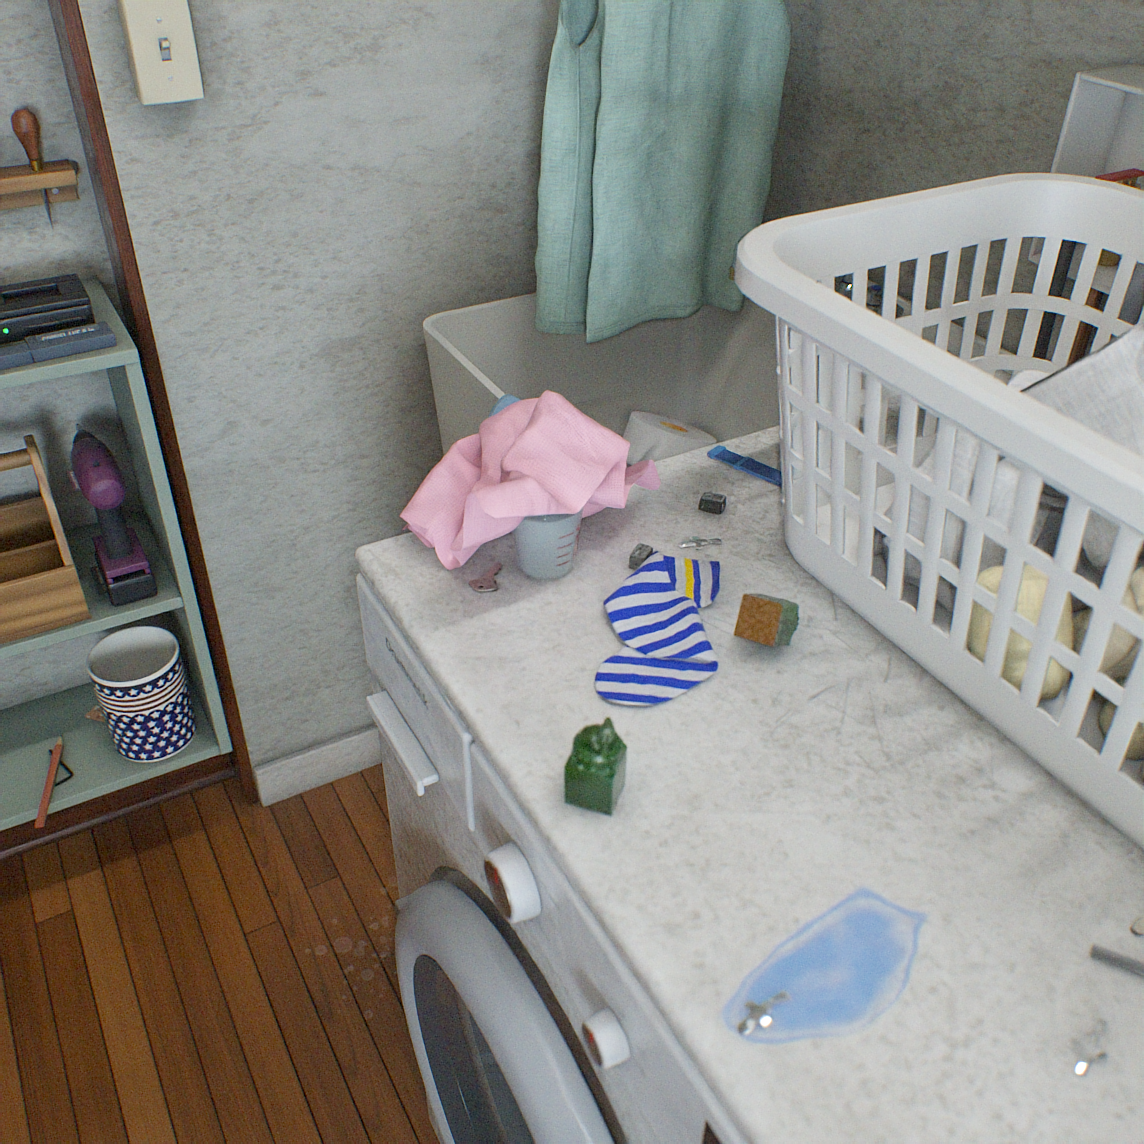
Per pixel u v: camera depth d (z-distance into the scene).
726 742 0.768
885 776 0.744
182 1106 1.557
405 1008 1.107
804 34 1.603
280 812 1.985
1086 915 0.658
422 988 1.069
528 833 0.736
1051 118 1.292
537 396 1.756
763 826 0.708
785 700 0.802
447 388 1.574
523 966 0.891
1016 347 1.430
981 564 0.808
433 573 0.919
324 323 1.580
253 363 1.559
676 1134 0.646
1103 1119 0.560
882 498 1.006
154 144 1.349
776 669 0.829
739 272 0.803
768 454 1.080
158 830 1.948
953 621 0.767
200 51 1.321
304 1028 1.653
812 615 0.881
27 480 1.600
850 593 0.871
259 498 1.677
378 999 1.693
